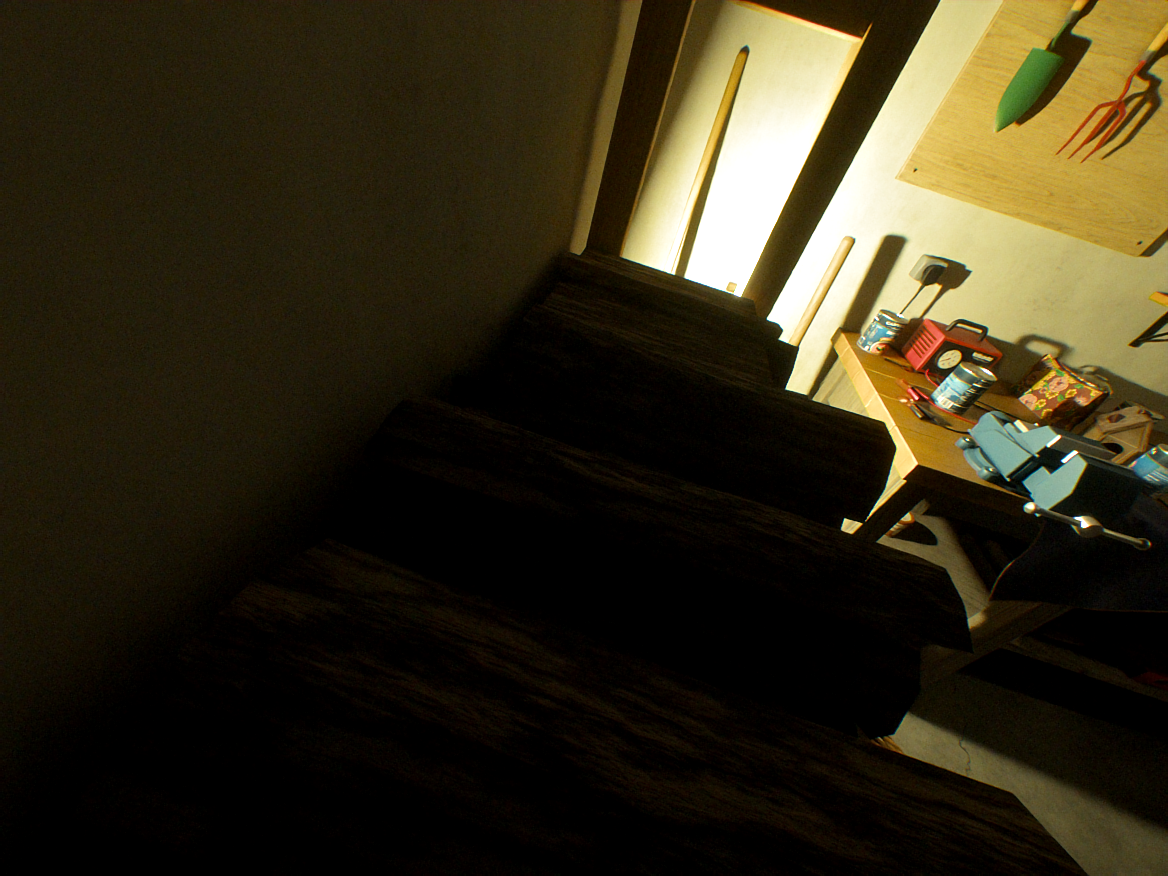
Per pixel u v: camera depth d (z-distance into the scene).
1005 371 1.518
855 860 0.143
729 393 0.356
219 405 0.170
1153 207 1.183
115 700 0.167
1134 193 1.174
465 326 0.400
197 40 0.125
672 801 0.142
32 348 0.111
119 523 0.147
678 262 1.507
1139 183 1.160
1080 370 1.472
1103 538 0.986
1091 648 1.481
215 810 0.123
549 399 0.359
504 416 0.358
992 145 1.169
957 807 0.172
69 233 0.111
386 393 0.296
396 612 0.169
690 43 1.174
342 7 0.167
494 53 0.293
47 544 0.128
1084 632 1.529
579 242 0.865
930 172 1.225
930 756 1.417
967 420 1.193
